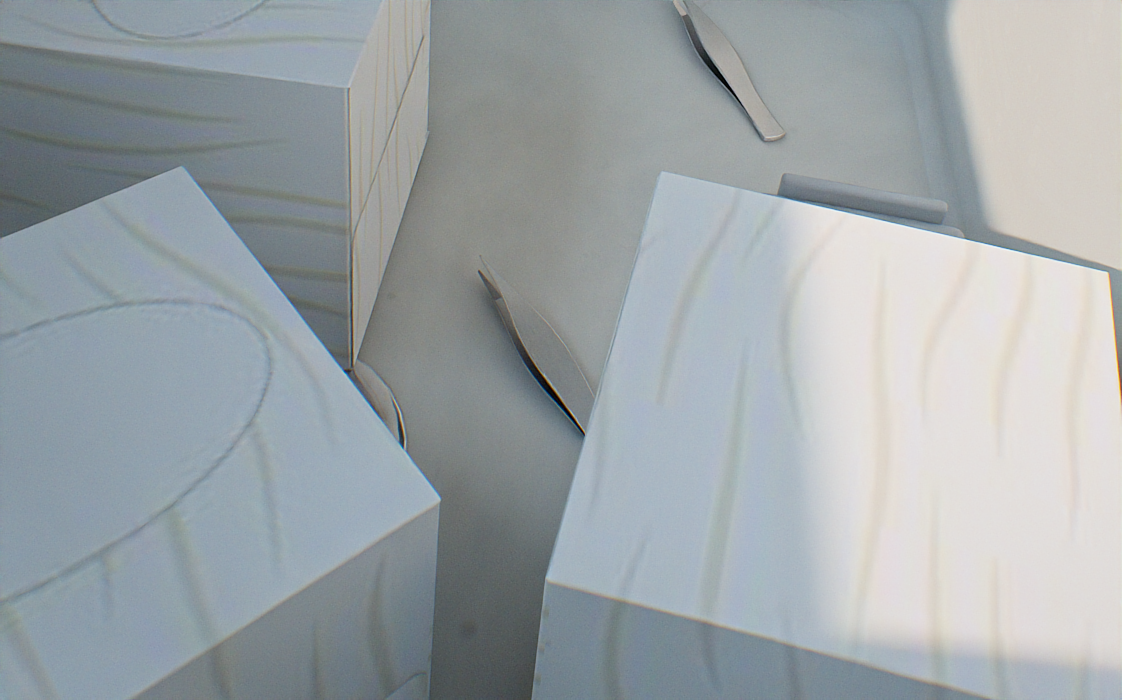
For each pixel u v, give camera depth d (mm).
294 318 321
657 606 278
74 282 323
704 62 612
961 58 577
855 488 304
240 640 265
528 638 397
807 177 501
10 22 396
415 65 495
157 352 310
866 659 275
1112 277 403
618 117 579
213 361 309
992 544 297
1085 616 287
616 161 557
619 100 587
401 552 289
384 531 281
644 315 334
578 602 283
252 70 391
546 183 542
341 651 293
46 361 305
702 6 649
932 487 306
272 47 399
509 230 520
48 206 425
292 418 300
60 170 416
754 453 308
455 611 401
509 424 452
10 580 266
